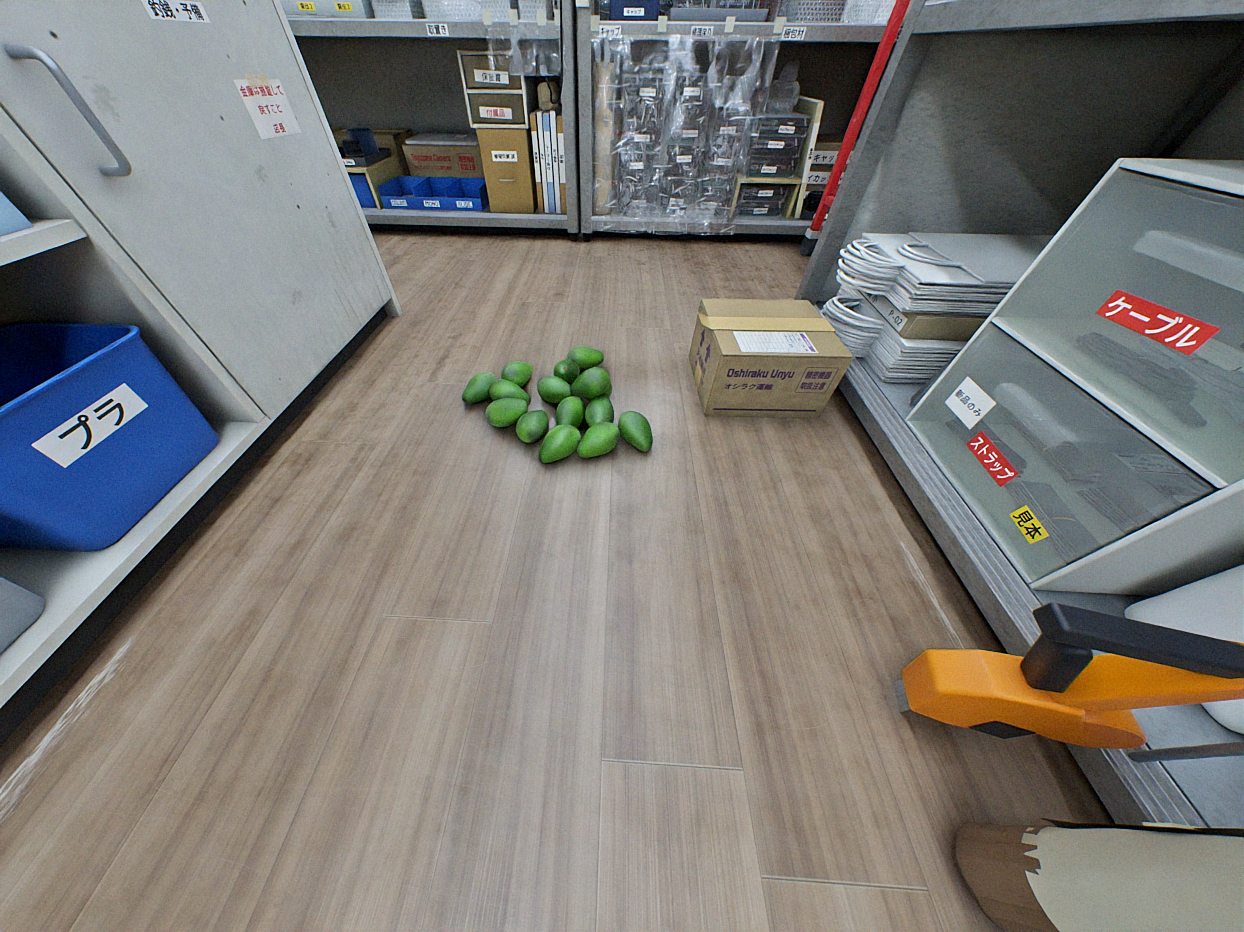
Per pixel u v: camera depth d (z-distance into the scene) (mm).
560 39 1098
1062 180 775
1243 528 345
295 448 720
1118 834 268
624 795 388
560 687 453
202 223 556
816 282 928
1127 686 289
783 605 523
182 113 525
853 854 361
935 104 703
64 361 544
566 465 696
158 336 539
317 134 759
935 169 773
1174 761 346
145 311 511
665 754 411
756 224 1429
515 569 556
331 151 798
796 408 771
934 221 840
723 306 810
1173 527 349
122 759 404
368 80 1625
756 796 388
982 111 707
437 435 747
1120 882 252
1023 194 796
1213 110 672
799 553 577
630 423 700
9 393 508
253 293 639
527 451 719
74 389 443
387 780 394
